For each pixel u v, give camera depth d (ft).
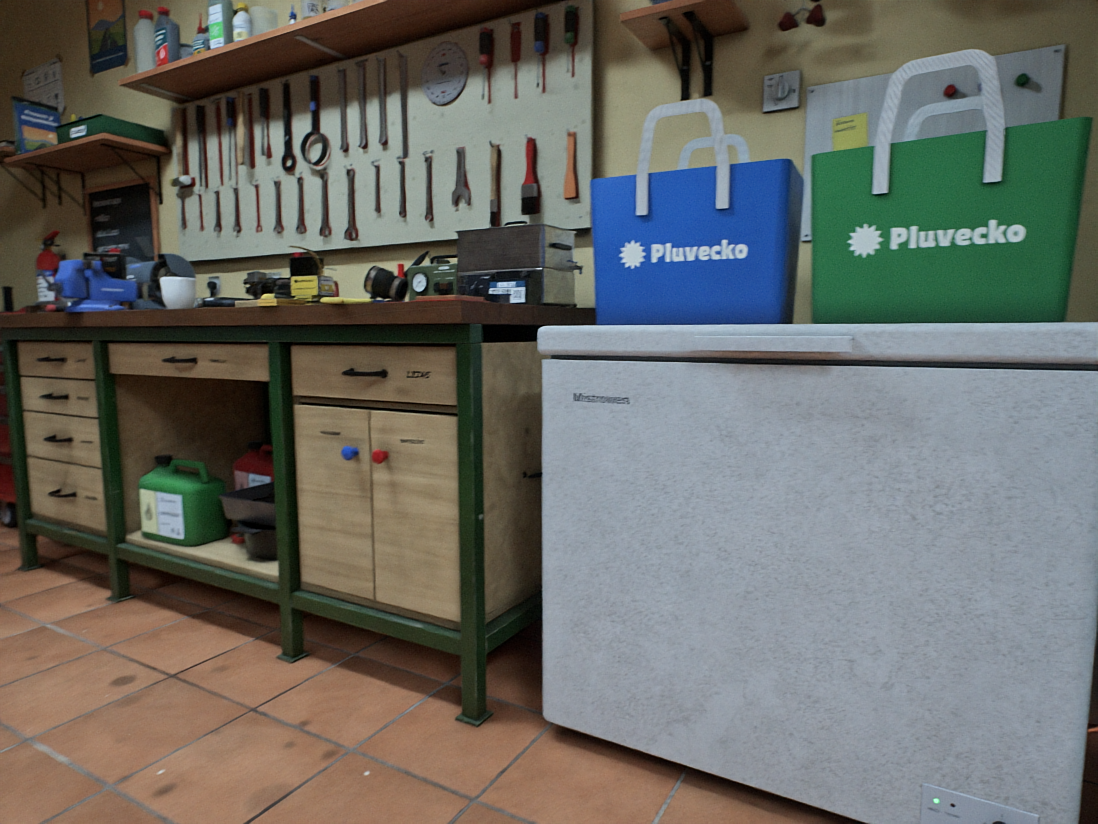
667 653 4.150
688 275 4.431
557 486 4.416
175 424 7.632
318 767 4.370
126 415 7.168
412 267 6.347
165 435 7.541
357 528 5.361
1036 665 3.219
